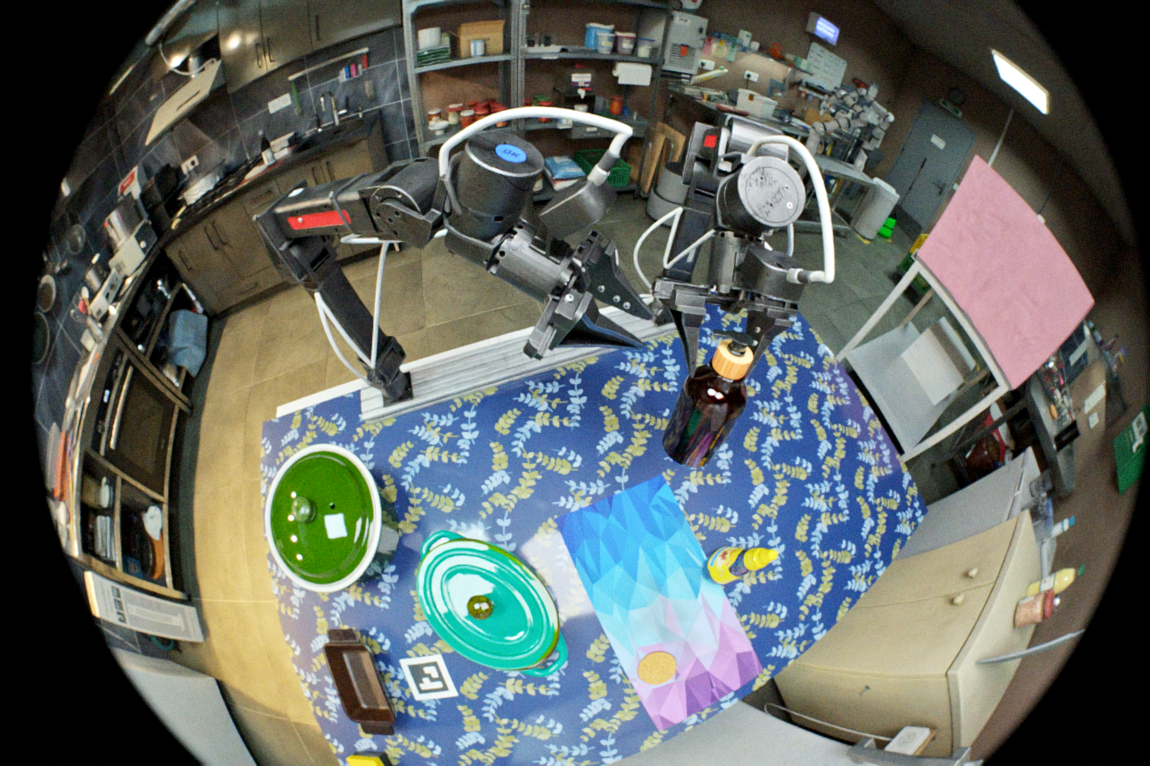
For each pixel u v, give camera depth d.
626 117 2.041
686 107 2.170
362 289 1.803
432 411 0.671
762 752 0.318
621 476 0.634
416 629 0.428
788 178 0.229
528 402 0.705
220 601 0.666
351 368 0.488
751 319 0.370
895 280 2.535
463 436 0.649
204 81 0.463
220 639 0.537
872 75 2.228
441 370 0.695
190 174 0.965
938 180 2.593
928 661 0.277
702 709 0.376
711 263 0.331
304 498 0.384
